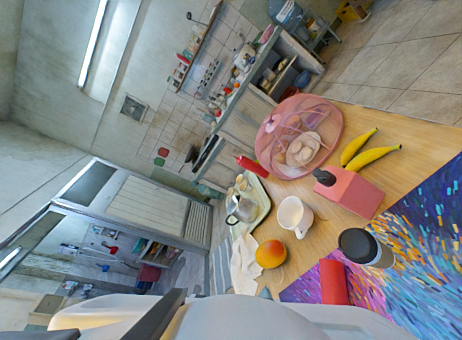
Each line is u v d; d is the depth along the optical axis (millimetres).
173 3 2087
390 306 328
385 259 322
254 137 2405
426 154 386
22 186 1910
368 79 1549
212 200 3433
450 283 284
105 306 110
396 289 331
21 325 1215
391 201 401
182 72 2429
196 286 2456
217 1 2113
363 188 390
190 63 2224
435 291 293
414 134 422
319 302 429
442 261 301
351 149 519
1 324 1175
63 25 2079
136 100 2524
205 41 2285
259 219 735
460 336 257
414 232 345
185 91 2547
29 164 2146
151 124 2720
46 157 2351
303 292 472
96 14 2063
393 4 1703
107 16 2082
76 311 84
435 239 318
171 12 2124
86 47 2199
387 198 410
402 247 350
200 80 2499
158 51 2294
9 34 1975
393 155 440
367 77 1569
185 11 2133
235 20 2217
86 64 2229
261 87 2444
